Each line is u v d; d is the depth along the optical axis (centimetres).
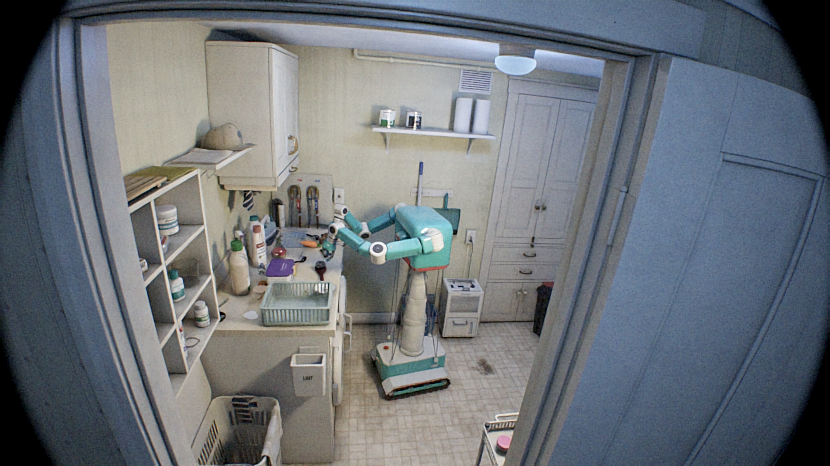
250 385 171.9
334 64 243.9
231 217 213.8
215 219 188.3
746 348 63.2
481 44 174.3
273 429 153.9
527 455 85.7
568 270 70.1
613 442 73.5
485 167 286.9
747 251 55.5
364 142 266.9
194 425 145.9
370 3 41.1
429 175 283.2
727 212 53.3
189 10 42.8
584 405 68.4
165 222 116.5
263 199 272.7
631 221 54.4
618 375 65.4
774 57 51.5
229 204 209.6
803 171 49.4
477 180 290.1
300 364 169.0
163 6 40.4
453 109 266.4
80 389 58.0
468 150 276.4
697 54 48.2
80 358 55.6
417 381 248.4
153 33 115.7
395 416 235.7
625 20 45.3
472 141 277.5
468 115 253.2
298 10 44.1
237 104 173.0
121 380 57.1
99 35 46.6
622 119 56.5
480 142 278.6
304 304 182.2
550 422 76.8
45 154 41.8
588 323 65.9
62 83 40.4
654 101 49.6
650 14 45.3
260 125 178.4
